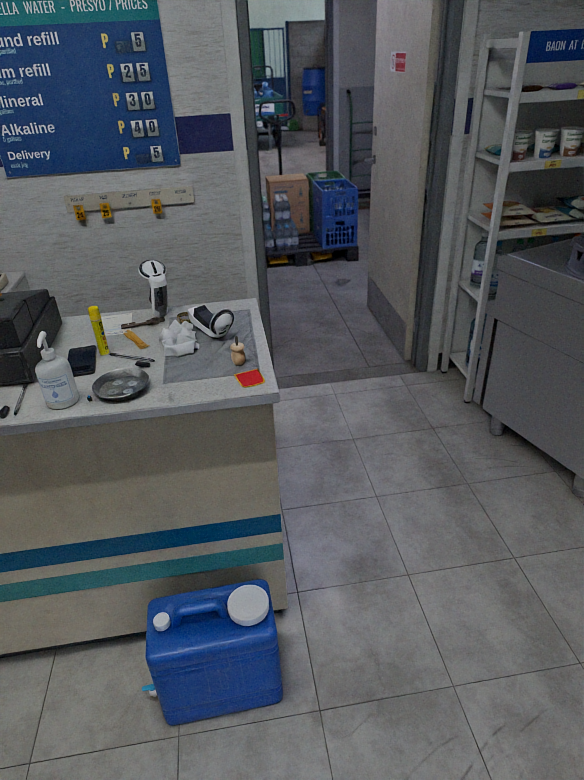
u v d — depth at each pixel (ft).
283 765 4.683
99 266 8.199
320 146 32.936
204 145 7.545
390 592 6.105
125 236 8.026
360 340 11.292
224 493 4.779
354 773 4.609
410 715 4.984
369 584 6.207
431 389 9.598
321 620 5.845
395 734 4.853
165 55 6.893
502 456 7.989
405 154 9.108
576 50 6.558
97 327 4.663
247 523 5.009
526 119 7.926
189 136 7.458
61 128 7.139
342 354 10.817
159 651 4.473
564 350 6.647
